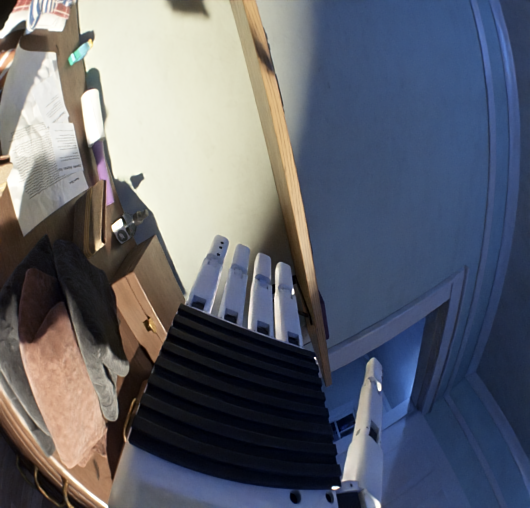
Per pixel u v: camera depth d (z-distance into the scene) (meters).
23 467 0.241
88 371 0.204
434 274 0.782
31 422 0.114
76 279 0.230
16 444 0.169
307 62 0.452
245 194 0.557
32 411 0.117
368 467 0.077
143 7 0.320
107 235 0.401
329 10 0.400
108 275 0.383
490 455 0.786
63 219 0.267
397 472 1.038
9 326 0.110
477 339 1.142
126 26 0.328
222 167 0.522
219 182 0.535
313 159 0.549
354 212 0.623
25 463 0.212
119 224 0.417
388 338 0.840
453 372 1.182
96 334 0.213
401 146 0.563
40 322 0.159
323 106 0.500
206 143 0.493
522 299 0.719
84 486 0.170
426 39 0.430
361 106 0.509
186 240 0.575
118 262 0.427
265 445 0.062
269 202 0.576
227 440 0.060
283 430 0.070
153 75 0.402
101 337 0.218
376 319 0.805
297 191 0.365
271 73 0.287
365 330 0.805
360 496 0.068
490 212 0.701
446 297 0.832
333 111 0.507
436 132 0.555
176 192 0.523
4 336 0.098
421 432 1.144
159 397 0.059
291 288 0.170
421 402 1.241
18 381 0.107
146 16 0.334
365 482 0.070
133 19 0.326
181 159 0.495
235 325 0.099
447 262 0.774
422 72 0.475
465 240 0.752
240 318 0.121
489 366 1.069
